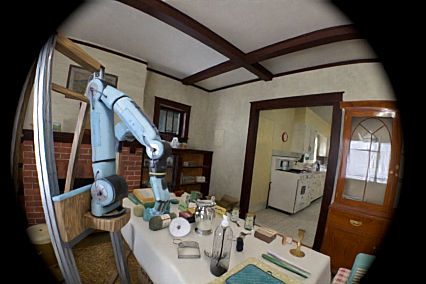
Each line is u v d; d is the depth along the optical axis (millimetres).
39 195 1789
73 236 585
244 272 671
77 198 639
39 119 532
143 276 1362
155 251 849
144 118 647
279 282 616
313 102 2256
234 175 3285
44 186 550
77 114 2149
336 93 2034
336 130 2038
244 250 924
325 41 1554
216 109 3739
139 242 1008
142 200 1342
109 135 692
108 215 671
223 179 3495
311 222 3235
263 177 3768
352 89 1906
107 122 683
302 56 2084
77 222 620
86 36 1972
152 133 622
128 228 1175
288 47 1796
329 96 2099
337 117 2030
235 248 937
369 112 1526
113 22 1719
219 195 3561
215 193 3652
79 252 1680
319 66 2188
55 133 1793
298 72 2428
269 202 3916
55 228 553
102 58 2255
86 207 687
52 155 572
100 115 666
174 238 981
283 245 999
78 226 622
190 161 3724
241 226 1228
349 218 1557
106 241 1977
